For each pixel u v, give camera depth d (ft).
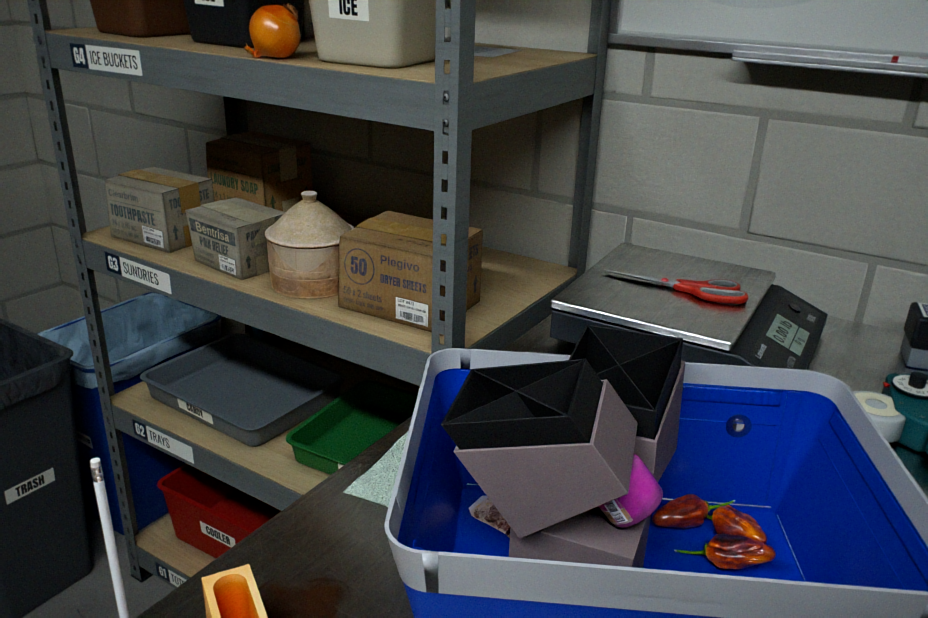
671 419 2.386
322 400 5.703
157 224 5.009
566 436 1.933
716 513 2.590
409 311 4.116
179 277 4.799
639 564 2.239
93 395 6.205
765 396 2.608
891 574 2.035
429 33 3.850
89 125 7.400
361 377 6.200
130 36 4.620
